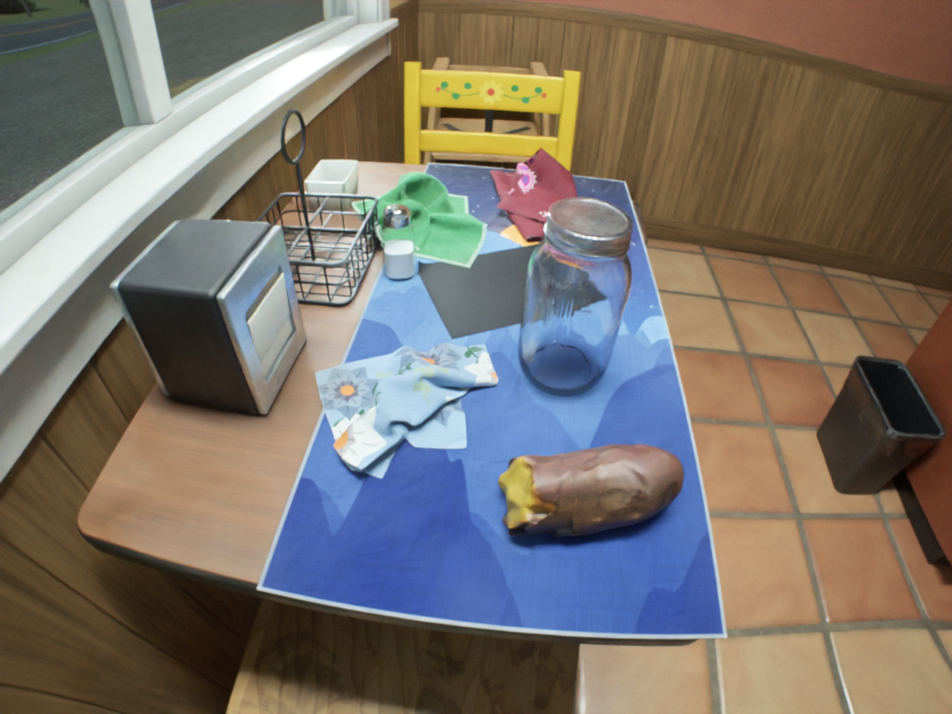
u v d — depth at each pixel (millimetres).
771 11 1467
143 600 536
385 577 366
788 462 1336
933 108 1557
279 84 752
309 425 471
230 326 394
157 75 533
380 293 617
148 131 544
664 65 1687
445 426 468
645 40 1635
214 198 635
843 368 1633
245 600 833
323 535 389
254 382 441
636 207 2006
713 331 1752
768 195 1971
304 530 391
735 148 1860
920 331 1825
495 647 589
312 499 412
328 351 544
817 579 1071
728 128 1809
